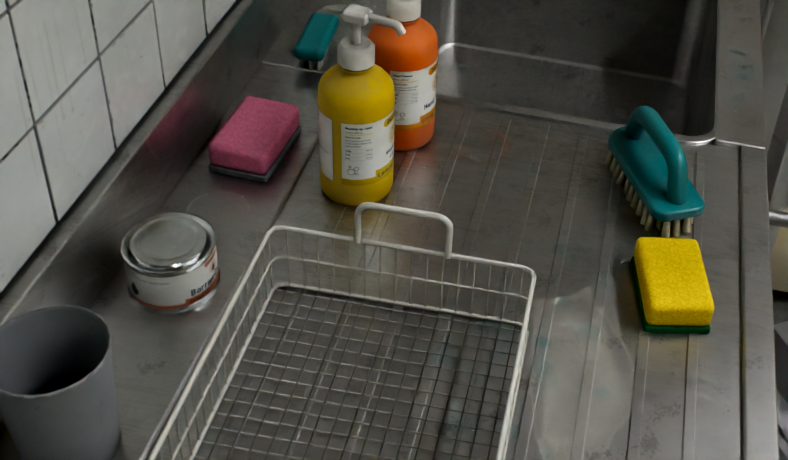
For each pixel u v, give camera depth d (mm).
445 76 1713
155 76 983
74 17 821
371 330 922
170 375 856
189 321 904
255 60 1207
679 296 950
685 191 1050
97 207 883
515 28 1761
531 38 1768
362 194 1042
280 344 899
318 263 933
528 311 863
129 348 873
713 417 889
